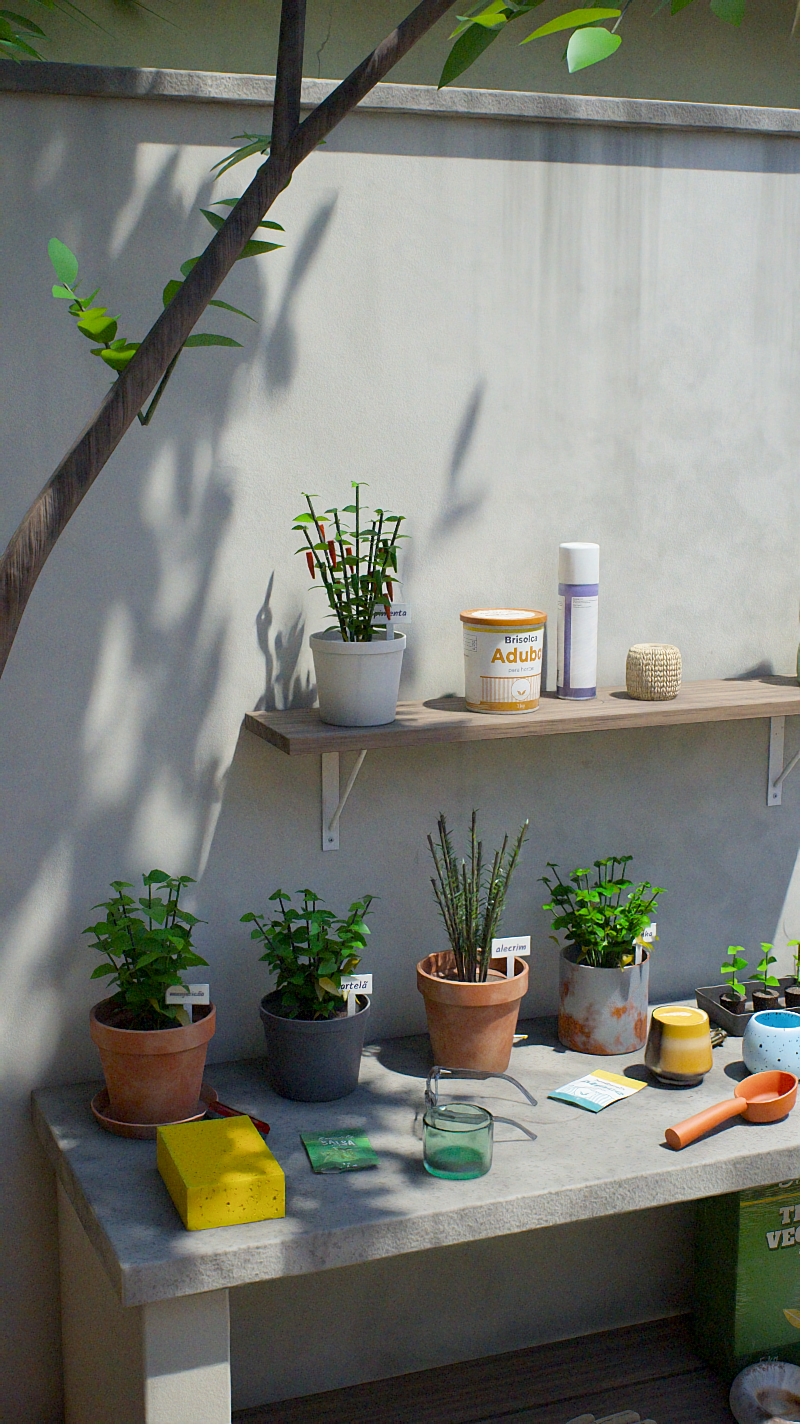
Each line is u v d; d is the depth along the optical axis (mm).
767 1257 2582
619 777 2631
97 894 2367
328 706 2305
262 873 2449
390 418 2407
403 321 2391
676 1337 2737
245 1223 1999
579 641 2469
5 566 1699
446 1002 2370
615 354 2515
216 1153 2054
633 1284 2793
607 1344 2717
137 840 2375
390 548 2241
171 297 1756
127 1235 1971
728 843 2721
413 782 2510
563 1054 2494
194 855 2408
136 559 2312
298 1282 2574
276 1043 2324
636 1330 2757
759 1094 2314
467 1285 2681
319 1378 2613
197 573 2345
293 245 2319
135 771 2358
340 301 2355
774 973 2793
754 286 2578
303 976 2351
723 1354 2614
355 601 2282
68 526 2272
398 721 2336
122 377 1702
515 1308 2719
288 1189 2082
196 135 2250
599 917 2452
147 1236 1968
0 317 2199
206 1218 1982
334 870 2487
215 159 2264
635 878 2670
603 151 2457
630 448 2548
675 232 2517
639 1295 2800
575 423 2510
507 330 2448
